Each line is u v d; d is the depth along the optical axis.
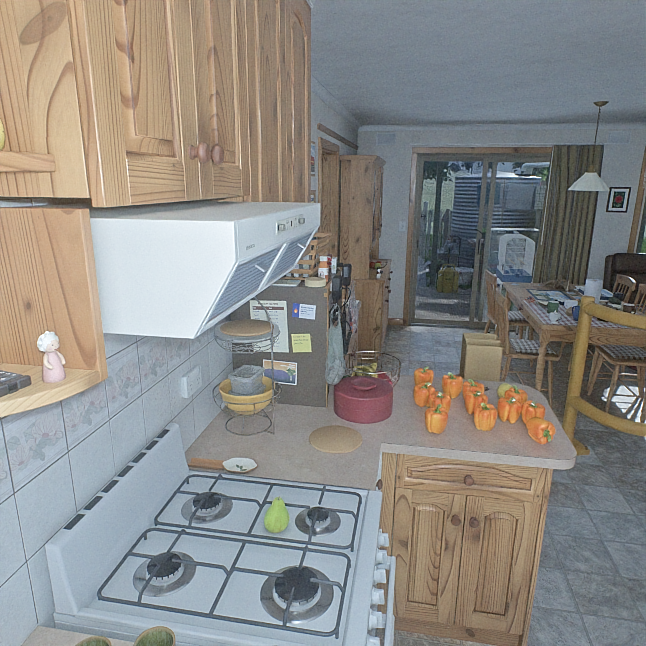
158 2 0.748
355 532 1.253
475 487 1.782
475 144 5.643
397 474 1.820
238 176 1.123
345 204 4.701
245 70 1.128
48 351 0.632
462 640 2.012
